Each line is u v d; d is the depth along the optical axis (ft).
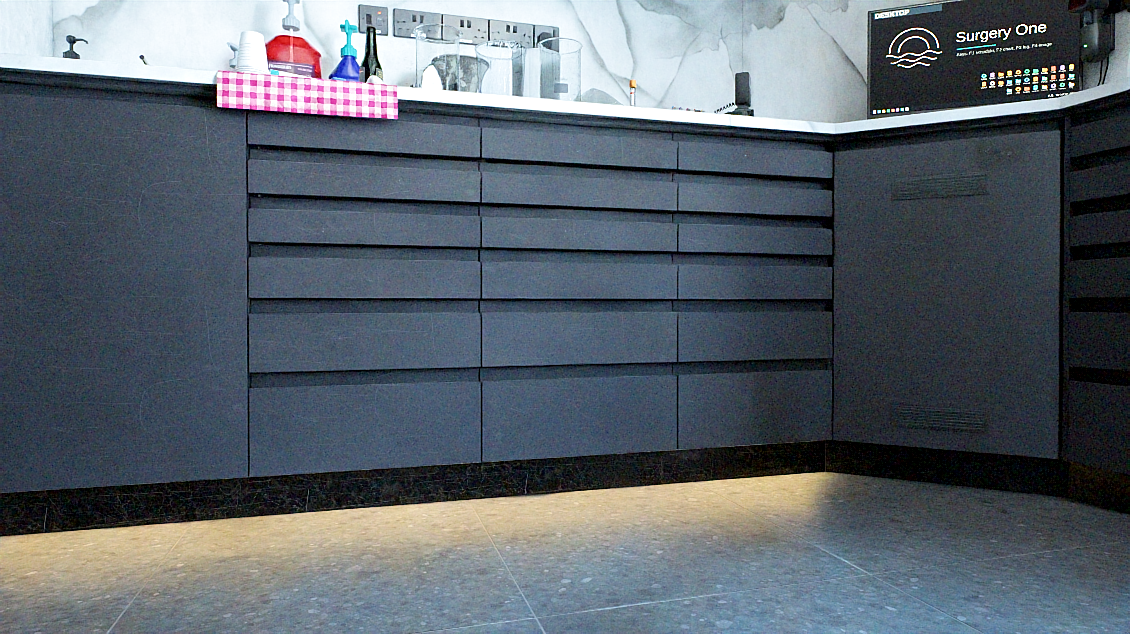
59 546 4.518
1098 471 5.412
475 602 3.661
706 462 6.172
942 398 5.883
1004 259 5.664
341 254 5.207
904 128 6.005
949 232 5.847
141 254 4.744
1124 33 6.694
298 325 5.029
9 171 4.527
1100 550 4.431
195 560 4.269
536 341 5.525
